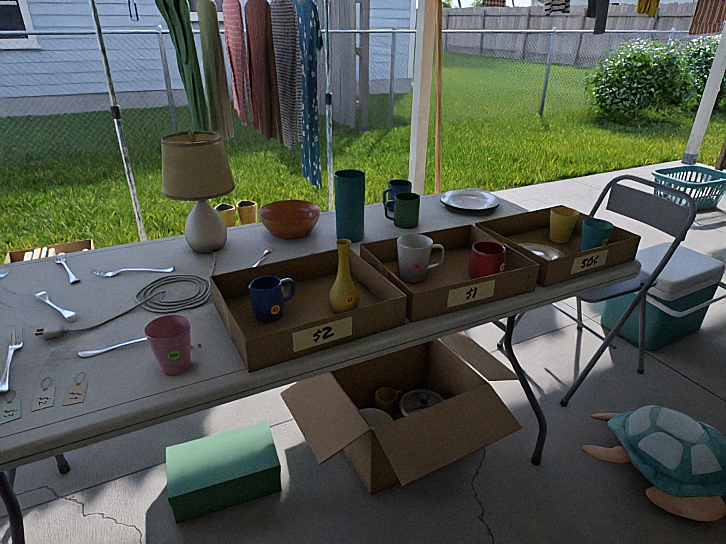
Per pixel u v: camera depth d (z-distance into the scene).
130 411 0.819
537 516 1.464
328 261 1.229
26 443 0.757
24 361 0.934
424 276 1.221
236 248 1.400
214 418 1.809
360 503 1.498
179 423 1.785
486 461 1.645
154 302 1.125
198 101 2.243
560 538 1.402
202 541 1.383
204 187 1.244
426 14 3.095
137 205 2.558
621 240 1.376
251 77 2.747
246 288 1.148
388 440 1.377
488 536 1.406
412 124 3.469
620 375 2.051
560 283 1.233
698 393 1.955
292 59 2.444
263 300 1.017
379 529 1.422
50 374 0.901
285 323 1.049
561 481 1.576
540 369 2.082
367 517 1.456
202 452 1.517
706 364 2.122
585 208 3.872
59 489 1.529
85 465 1.613
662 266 1.761
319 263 1.218
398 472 1.317
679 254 2.284
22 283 1.205
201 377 0.899
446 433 1.423
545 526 1.435
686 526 1.438
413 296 1.035
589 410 1.865
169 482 1.418
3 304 1.117
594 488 1.553
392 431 1.398
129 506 1.480
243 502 1.494
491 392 1.552
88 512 1.460
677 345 2.245
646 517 1.463
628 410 1.867
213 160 1.242
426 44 3.182
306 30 2.531
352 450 1.584
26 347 0.974
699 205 3.812
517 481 1.575
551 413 1.849
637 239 1.319
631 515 1.469
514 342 2.254
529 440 1.729
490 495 1.528
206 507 1.445
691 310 2.062
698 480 1.439
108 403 0.836
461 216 1.645
